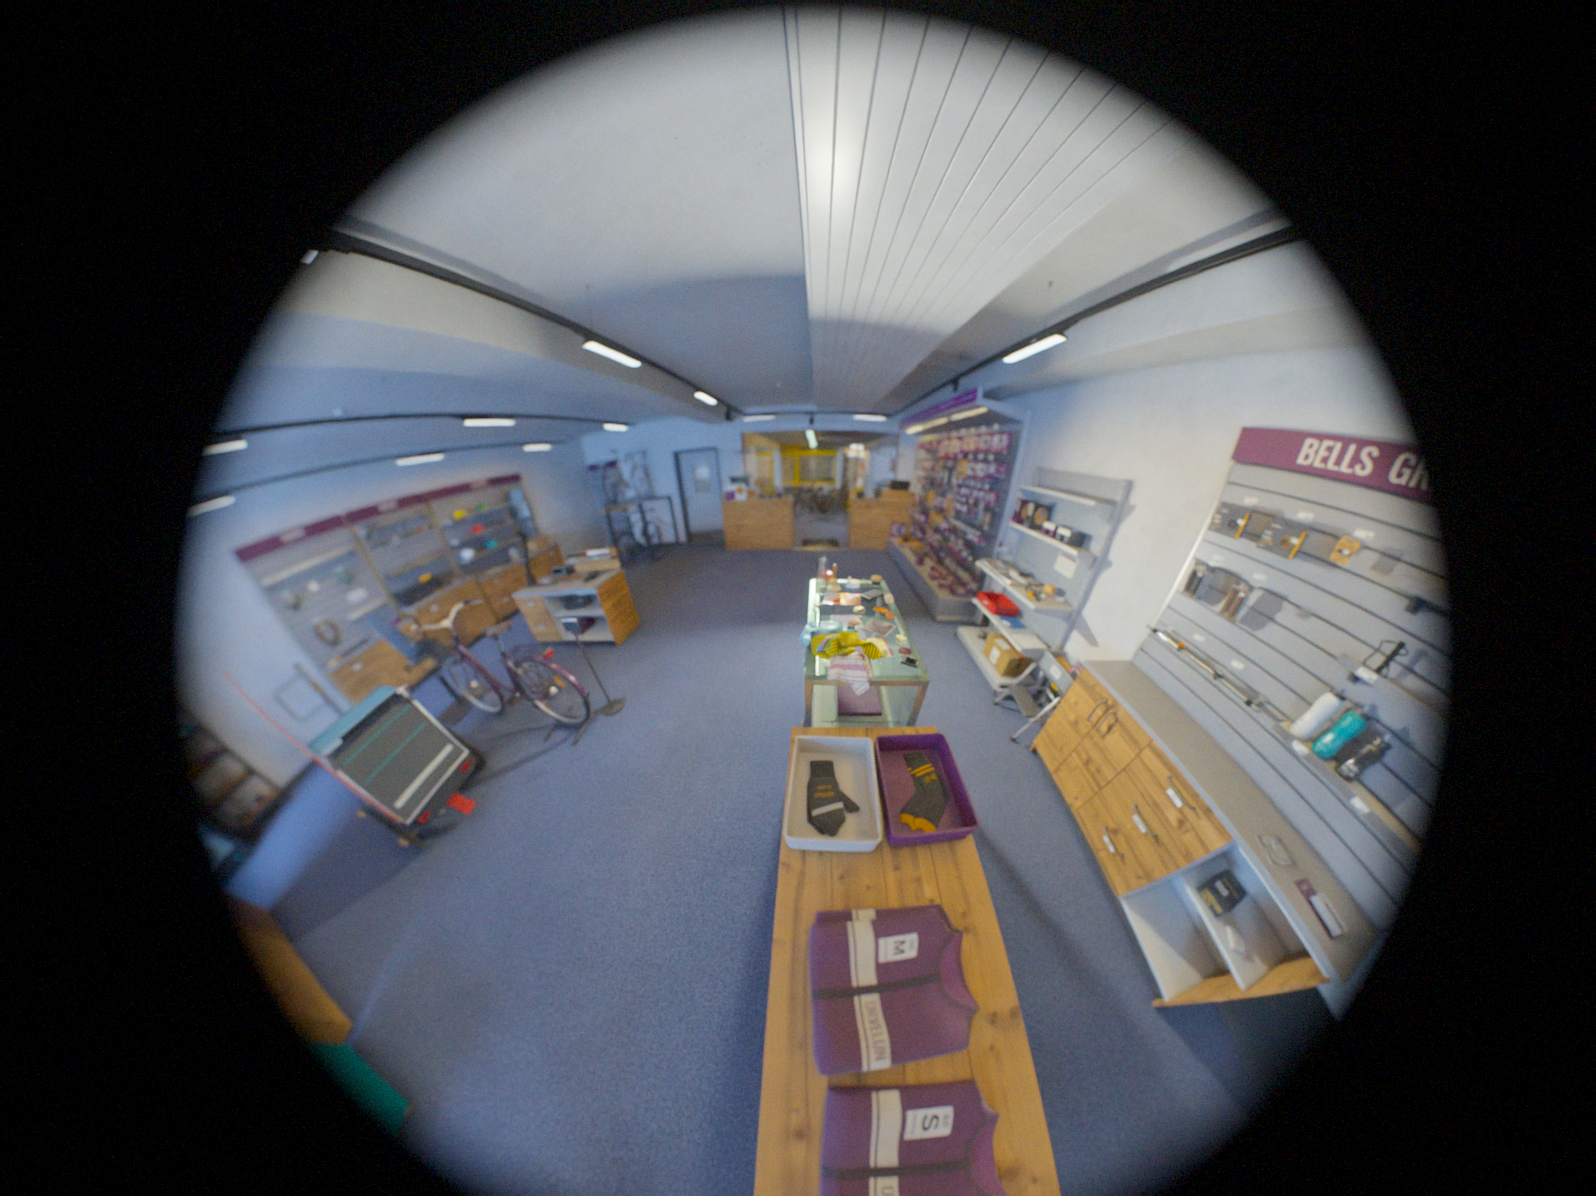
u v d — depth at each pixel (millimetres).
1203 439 768
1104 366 1106
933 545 4240
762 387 3499
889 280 881
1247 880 542
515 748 1783
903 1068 335
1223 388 598
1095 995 676
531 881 1084
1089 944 851
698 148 344
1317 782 381
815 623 1394
